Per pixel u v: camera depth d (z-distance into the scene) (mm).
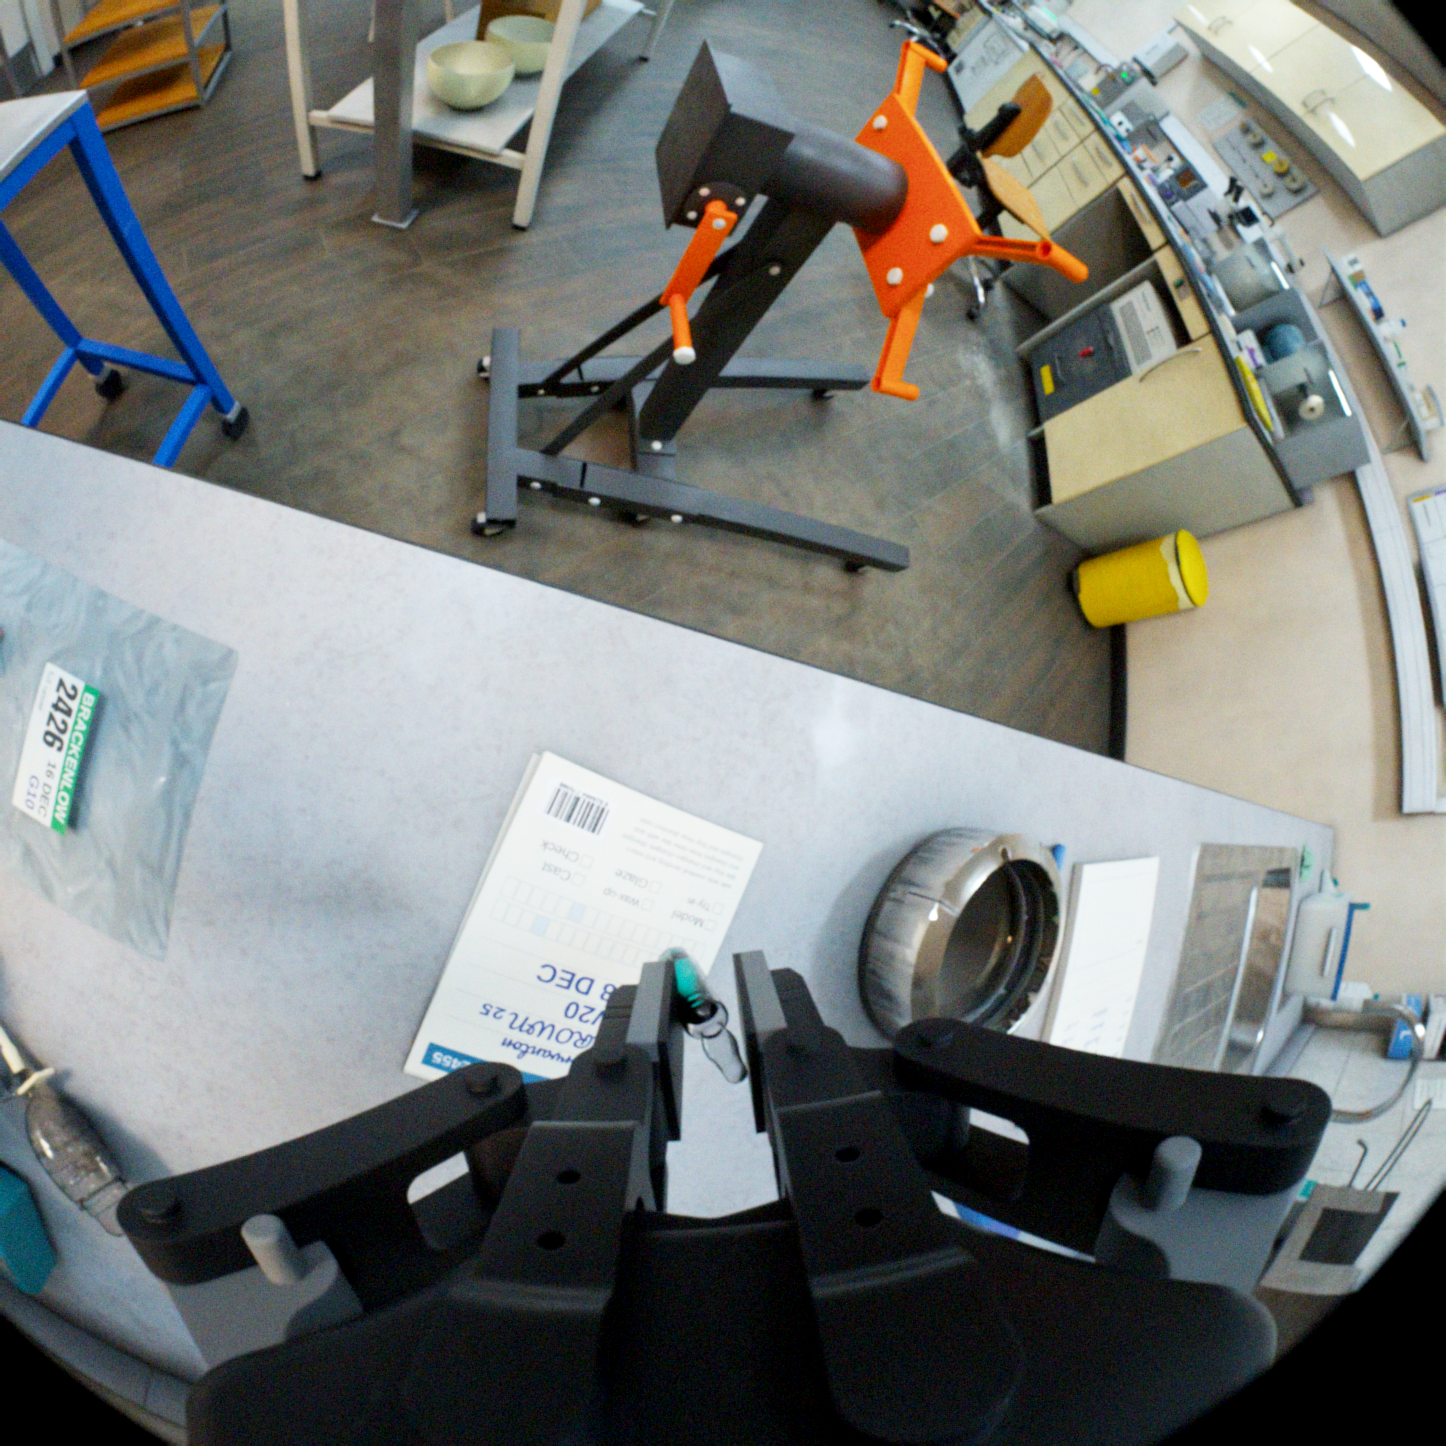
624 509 1123
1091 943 296
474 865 194
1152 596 1503
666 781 226
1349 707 889
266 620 183
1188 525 1502
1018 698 1579
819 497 1430
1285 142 891
